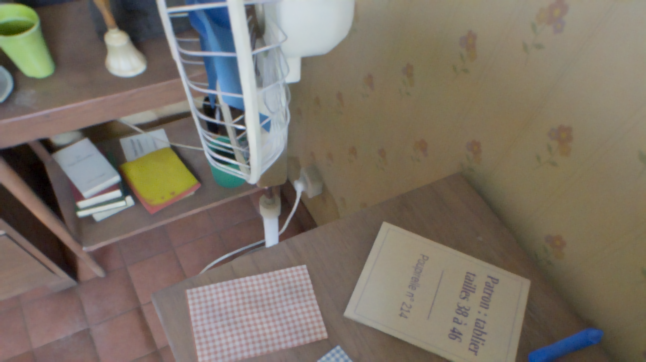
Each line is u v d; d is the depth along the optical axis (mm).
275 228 878
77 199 1049
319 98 898
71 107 732
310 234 496
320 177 1081
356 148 841
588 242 447
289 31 439
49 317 1178
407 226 516
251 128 370
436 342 447
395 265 485
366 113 749
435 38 524
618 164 385
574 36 374
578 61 379
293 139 1155
